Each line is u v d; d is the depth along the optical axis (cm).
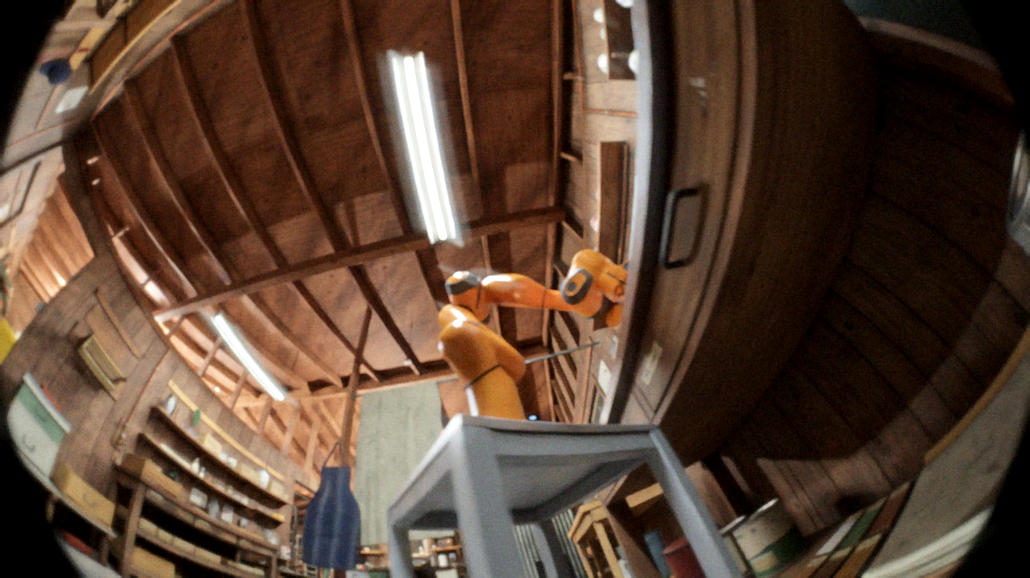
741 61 17.8
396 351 383.2
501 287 96.1
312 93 145.9
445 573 280.0
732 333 38.1
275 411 404.9
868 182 32.6
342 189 205.9
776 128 20.0
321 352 345.0
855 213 34.6
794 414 61.6
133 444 74.8
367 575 262.4
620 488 73.9
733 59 18.0
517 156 229.2
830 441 45.7
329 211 215.2
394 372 423.1
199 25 67.5
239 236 196.1
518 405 57.4
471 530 20.1
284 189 186.6
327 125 166.3
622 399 62.9
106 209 91.9
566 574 43.8
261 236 195.5
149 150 94.6
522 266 325.0
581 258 84.6
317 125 163.4
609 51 94.7
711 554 24.4
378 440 167.3
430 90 173.1
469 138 195.1
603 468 49.0
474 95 184.1
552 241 290.1
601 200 147.5
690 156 29.1
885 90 19.3
